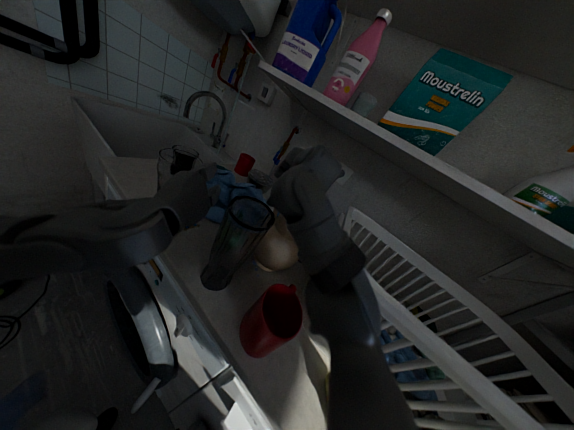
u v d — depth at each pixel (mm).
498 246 484
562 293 439
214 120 1003
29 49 478
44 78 554
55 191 764
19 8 456
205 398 363
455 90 365
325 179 166
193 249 332
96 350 646
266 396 220
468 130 470
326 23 450
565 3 274
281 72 453
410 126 416
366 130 386
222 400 315
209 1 474
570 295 425
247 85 830
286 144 738
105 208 186
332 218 152
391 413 91
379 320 136
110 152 477
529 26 324
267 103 756
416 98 399
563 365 462
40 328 619
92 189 869
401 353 353
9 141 584
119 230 131
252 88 818
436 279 449
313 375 269
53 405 523
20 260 115
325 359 300
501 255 484
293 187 143
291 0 647
